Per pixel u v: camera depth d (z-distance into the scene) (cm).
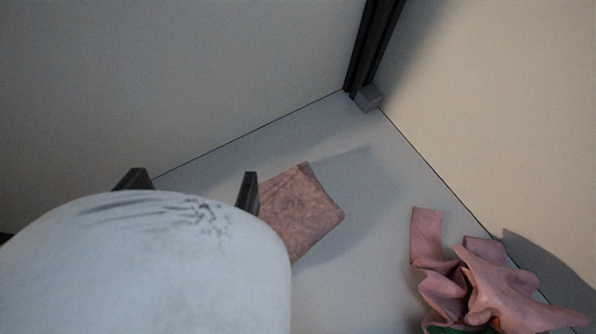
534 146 30.0
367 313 37.3
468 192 42.2
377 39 39.3
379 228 42.3
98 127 30.4
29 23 19.7
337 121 50.6
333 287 38.5
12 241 5.2
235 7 27.4
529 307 29.2
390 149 48.4
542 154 29.7
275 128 49.5
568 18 22.6
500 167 35.1
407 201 44.4
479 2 28.0
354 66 46.7
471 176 40.1
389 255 40.7
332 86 51.2
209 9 26.1
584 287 32.8
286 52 36.8
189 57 29.3
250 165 46.2
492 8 27.2
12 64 21.2
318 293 38.2
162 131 36.5
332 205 39.7
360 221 42.7
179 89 32.2
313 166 46.5
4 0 18.1
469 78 32.9
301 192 41.0
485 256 39.7
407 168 46.9
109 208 5.4
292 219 39.1
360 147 48.4
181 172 45.3
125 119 31.5
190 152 44.1
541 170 30.6
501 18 26.9
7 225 35.5
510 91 29.5
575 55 23.3
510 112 30.6
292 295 38.0
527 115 29.1
